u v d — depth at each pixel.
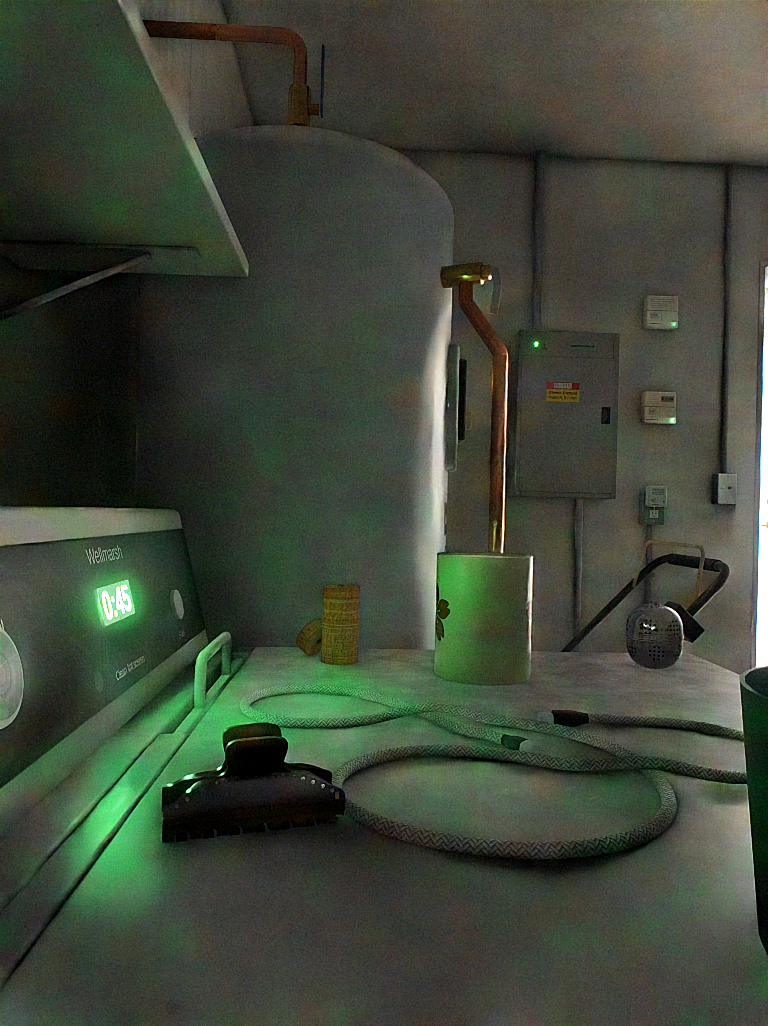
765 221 2.712
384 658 0.787
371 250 0.956
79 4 0.382
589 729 0.543
